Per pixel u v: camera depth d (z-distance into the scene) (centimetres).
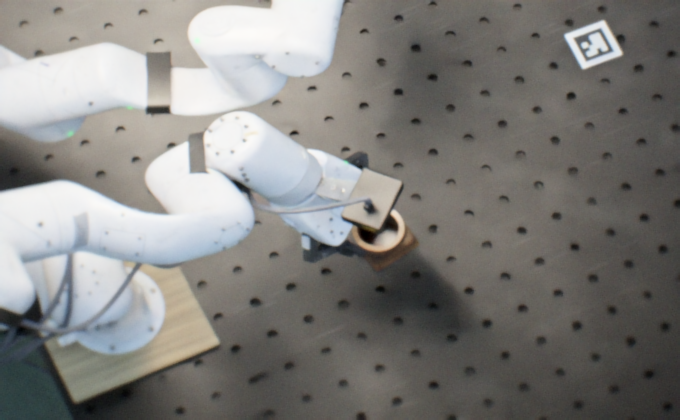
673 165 248.8
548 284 243.8
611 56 253.4
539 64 253.0
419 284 243.8
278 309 242.8
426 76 252.5
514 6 256.6
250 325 242.1
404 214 246.7
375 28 254.6
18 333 207.8
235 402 239.1
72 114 211.6
